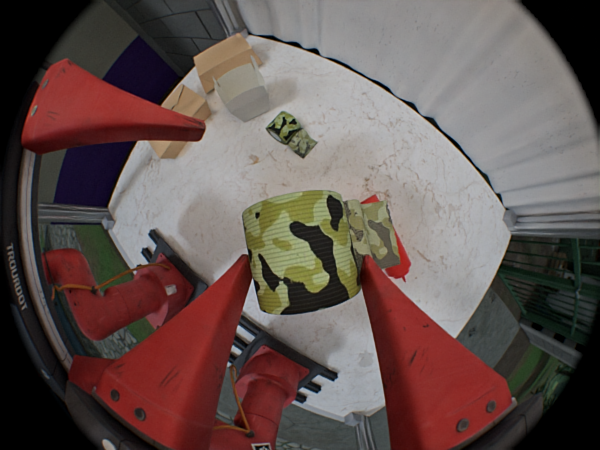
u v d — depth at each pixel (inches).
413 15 6.12
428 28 6.32
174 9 12.27
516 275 28.77
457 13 3.50
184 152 16.64
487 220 14.65
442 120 14.19
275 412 8.84
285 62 16.16
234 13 13.18
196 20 15.92
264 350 14.66
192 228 16.44
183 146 16.56
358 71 15.65
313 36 14.10
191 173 16.54
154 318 12.53
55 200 23.00
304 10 10.35
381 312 2.62
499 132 9.17
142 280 11.67
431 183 15.18
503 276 37.42
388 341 2.18
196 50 26.98
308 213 3.19
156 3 9.15
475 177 14.81
